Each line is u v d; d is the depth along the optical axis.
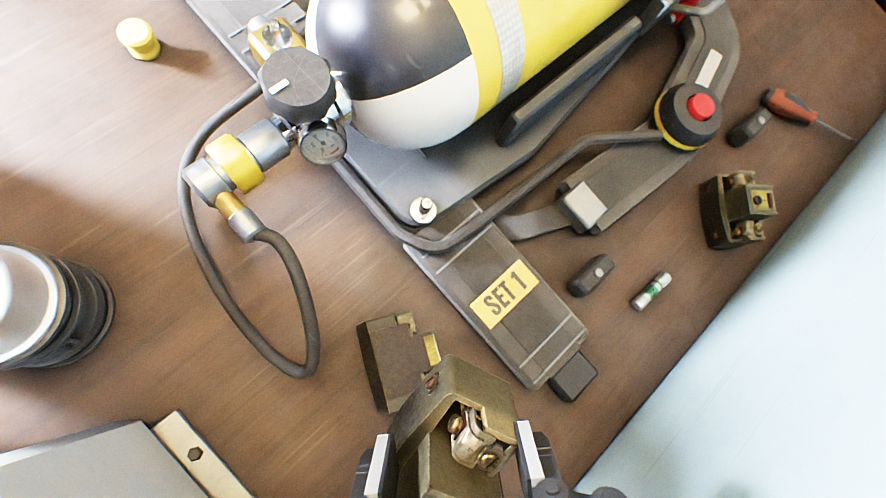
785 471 0.292
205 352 0.396
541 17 0.336
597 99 0.533
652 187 0.492
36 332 0.309
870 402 0.288
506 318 0.433
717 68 0.541
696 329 0.502
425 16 0.289
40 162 0.397
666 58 0.567
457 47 0.302
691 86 0.481
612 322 0.483
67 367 0.372
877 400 0.286
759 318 0.450
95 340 0.376
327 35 0.304
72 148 0.405
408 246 0.431
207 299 0.404
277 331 0.411
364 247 0.443
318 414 0.405
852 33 0.647
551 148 0.508
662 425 0.423
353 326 0.426
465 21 0.299
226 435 0.387
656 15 0.472
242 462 0.386
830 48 0.632
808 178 0.578
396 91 0.307
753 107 0.582
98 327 0.368
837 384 0.318
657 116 0.488
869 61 0.644
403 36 0.290
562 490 0.157
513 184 0.489
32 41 0.415
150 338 0.389
